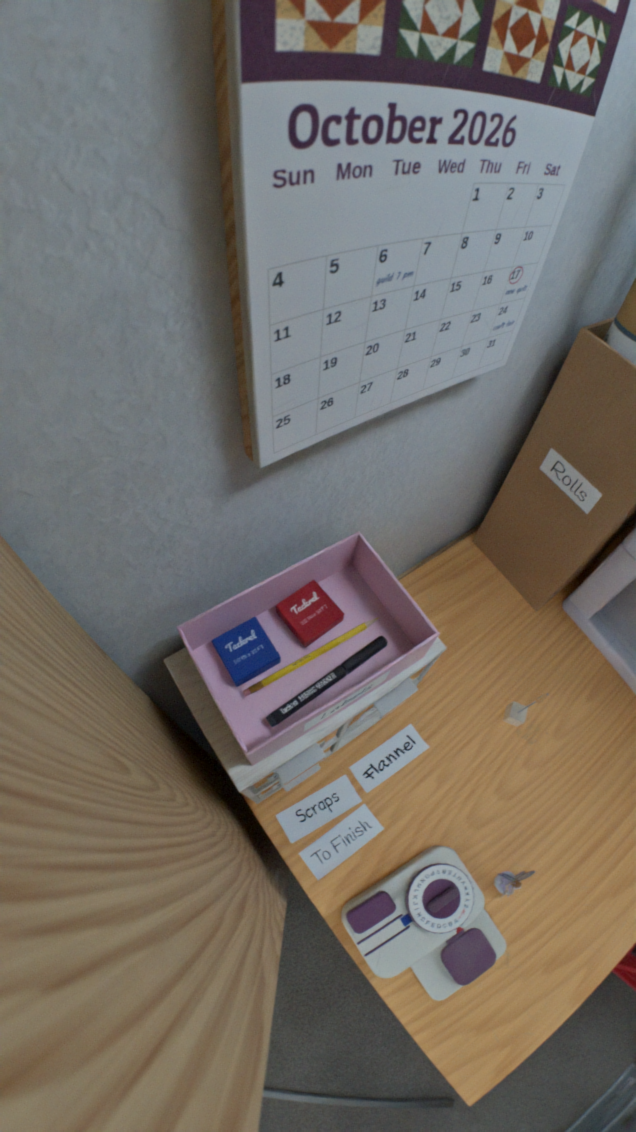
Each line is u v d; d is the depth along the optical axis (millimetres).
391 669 408
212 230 193
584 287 421
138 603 398
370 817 571
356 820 569
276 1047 1019
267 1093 931
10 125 110
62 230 154
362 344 288
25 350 184
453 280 284
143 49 112
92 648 342
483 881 531
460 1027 436
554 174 244
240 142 149
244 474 356
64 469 250
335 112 154
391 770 600
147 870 173
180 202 174
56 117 117
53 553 292
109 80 116
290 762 440
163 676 537
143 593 392
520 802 583
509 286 321
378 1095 947
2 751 117
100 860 137
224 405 290
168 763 384
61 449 239
